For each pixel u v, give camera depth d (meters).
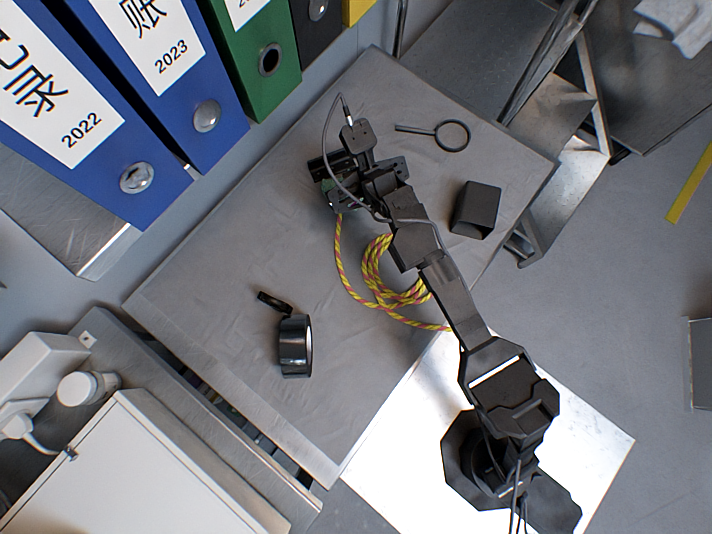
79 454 0.602
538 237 1.386
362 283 0.842
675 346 1.546
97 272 0.382
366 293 0.836
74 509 0.581
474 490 0.801
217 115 0.350
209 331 0.812
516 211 0.890
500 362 0.508
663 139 1.522
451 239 0.871
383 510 0.798
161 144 0.324
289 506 0.663
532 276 1.622
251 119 0.433
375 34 1.104
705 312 1.585
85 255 0.368
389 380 0.787
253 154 0.970
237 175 0.969
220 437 0.692
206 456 0.644
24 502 0.582
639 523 1.376
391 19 1.127
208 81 0.318
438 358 0.882
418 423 0.844
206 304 0.827
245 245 0.864
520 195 0.901
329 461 0.746
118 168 0.303
